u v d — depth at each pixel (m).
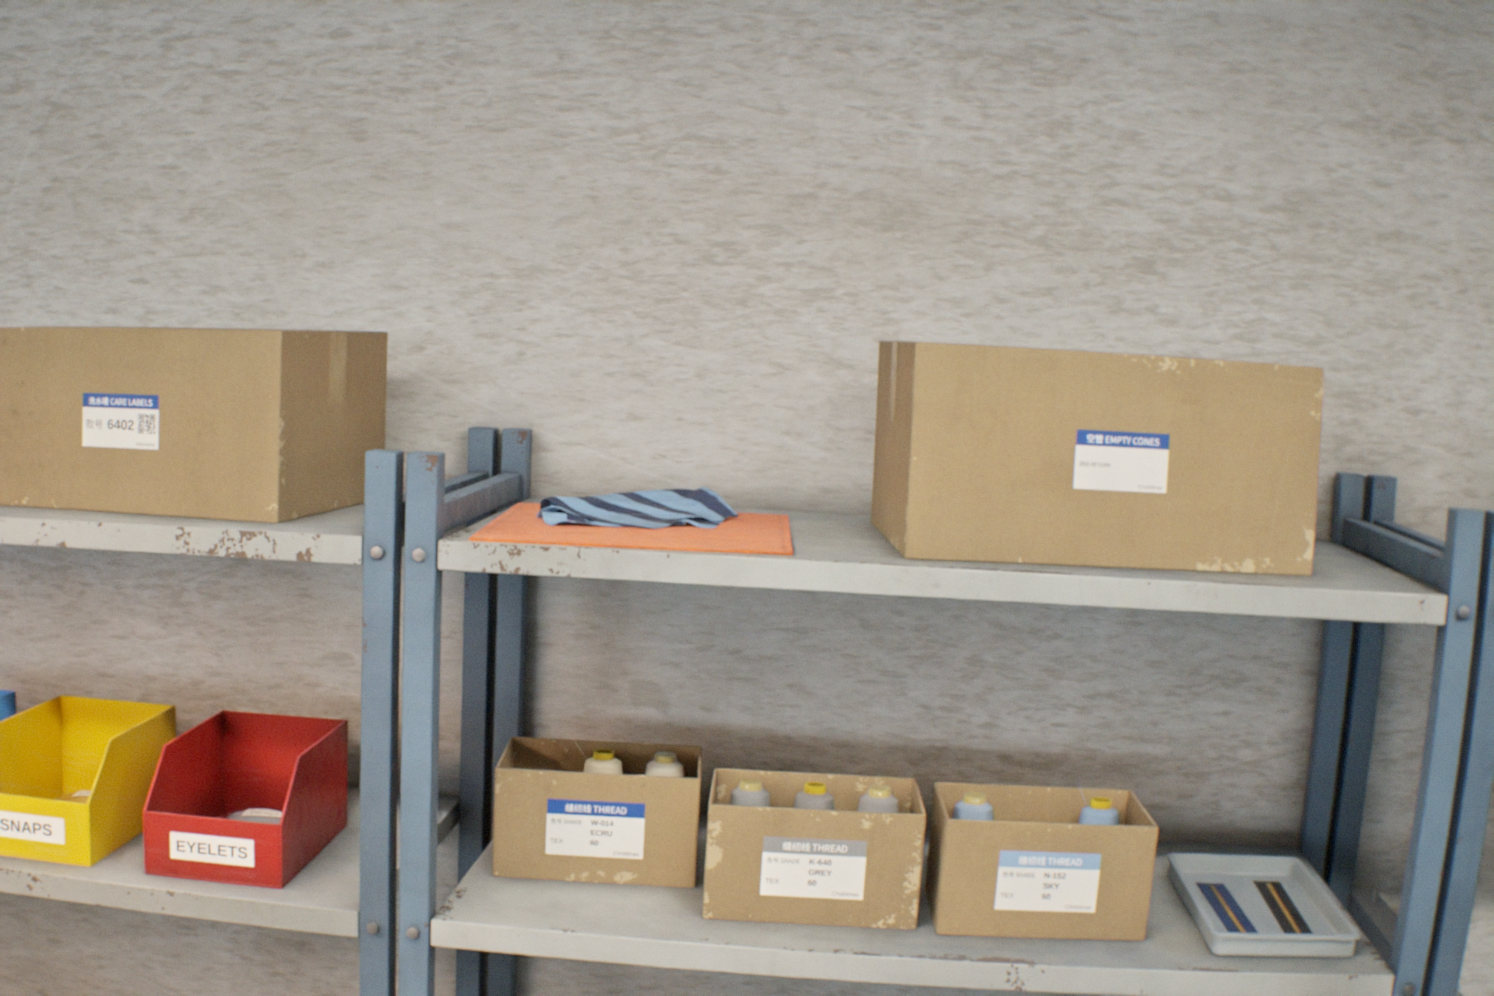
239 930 2.193
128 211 2.103
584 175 1.997
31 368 1.756
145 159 2.091
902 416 1.629
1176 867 1.769
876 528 1.825
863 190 1.942
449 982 2.149
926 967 1.571
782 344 1.981
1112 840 1.604
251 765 1.961
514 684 2.043
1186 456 1.545
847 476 1.986
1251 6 1.831
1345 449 1.875
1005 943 1.611
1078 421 1.550
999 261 1.924
